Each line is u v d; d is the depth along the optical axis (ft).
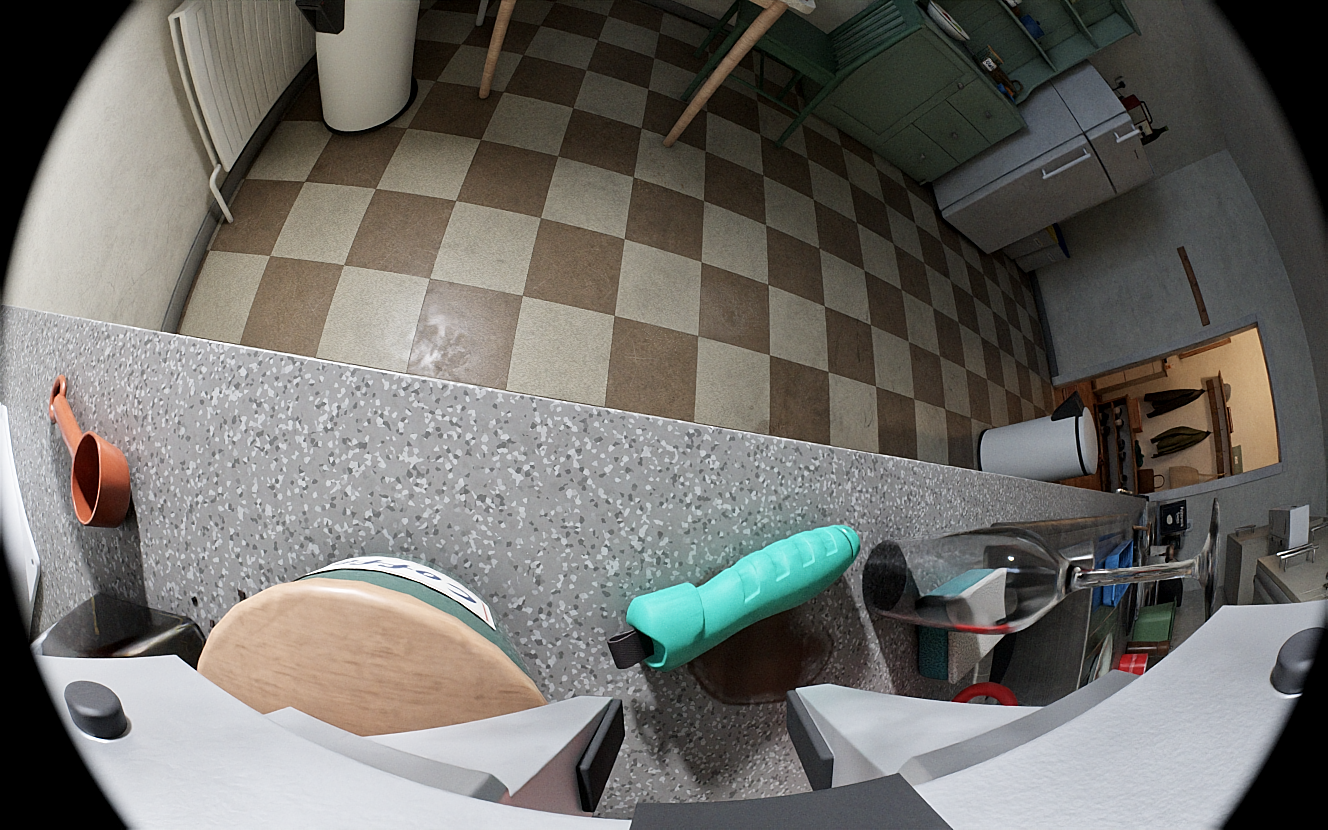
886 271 6.038
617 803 0.562
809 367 4.945
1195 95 2.362
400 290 3.258
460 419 0.596
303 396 0.496
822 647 0.780
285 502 0.460
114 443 0.295
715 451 0.759
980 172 6.310
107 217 0.842
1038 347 8.782
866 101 5.685
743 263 4.828
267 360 0.473
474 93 3.810
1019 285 8.960
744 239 4.911
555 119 4.176
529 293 3.751
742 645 0.713
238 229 2.547
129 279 1.335
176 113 1.141
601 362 3.924
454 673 0.265
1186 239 4.864
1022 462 5.570
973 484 1.100
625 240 4.251
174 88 0.950
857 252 5.808
